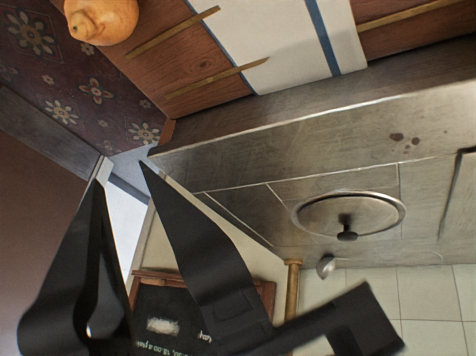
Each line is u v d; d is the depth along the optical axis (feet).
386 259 2.254
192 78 1.159
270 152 1.141
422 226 1.570
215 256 0.274
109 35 0.777
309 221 1.619
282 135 1.036
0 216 4.728
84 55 4.321
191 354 2.968
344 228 1.536
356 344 0.251
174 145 1.249
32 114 5.526
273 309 2.821
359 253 2.180
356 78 0.960
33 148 5.467
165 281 3.664
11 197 4.954
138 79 1.197
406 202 1.339
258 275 3.155
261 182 1.367
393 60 0.914
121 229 8.041
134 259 4.273
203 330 3.063
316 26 0.862
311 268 2.854
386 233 1.735
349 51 0.913
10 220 4.873
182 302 3.413
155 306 3.588
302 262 2.546
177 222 0.333
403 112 0.833
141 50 1.045
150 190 0.376
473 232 1.495
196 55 1.050
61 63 4.520
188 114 1.373
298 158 1.149
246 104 1.204
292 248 2.259
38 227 5.326
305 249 2.242
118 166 7.670
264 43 0.955
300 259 2.541
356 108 0.857
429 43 0.845
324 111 0.907
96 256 0.337
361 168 1.146
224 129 1.123
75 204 6.160
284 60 1.005
